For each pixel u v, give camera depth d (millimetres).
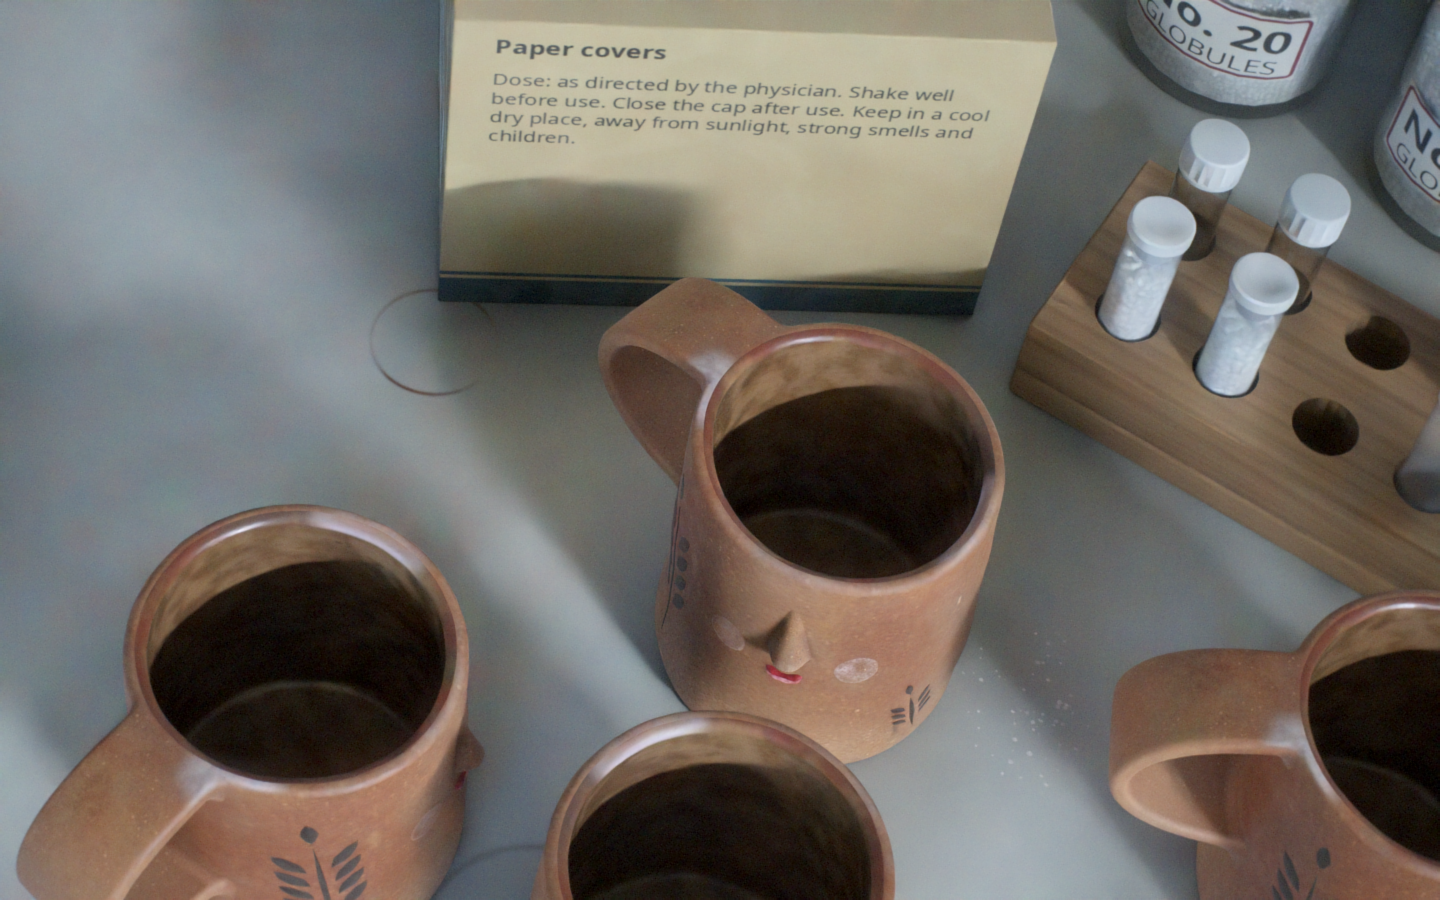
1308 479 797
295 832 659
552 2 748
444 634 679
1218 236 843
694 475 709
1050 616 802
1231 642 805
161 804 642
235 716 749
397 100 880
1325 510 801
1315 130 916
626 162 791
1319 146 913
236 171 857
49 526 782
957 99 777
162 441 801
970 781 770
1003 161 799
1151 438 822
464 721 682
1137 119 910
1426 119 864
